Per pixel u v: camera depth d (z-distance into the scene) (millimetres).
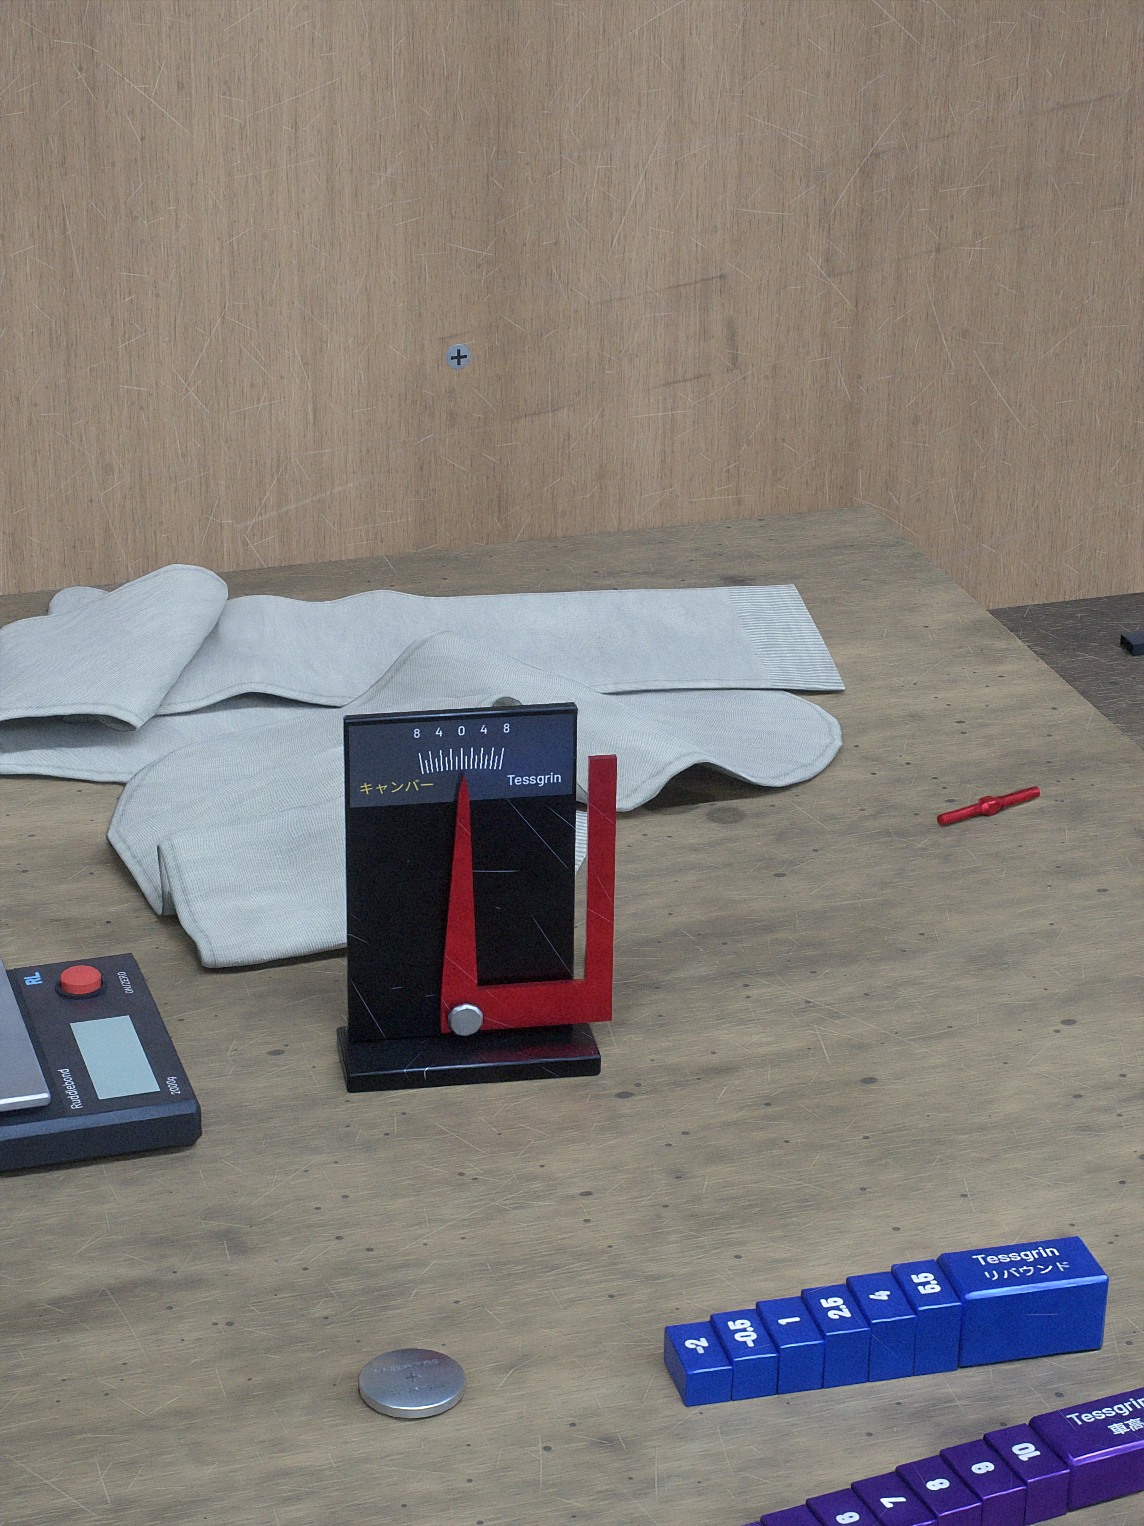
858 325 1065
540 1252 698
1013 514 1109
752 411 1066
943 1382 659
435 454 1039
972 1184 724
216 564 1031
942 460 1093
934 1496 613
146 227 982
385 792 740
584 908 836
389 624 985
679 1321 677
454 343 1026
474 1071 757
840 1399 654
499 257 1019
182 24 962
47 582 1017
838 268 1055
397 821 744
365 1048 763
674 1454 637
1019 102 1051
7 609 1002
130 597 959
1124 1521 620
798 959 814
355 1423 644
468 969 758
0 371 986
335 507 1035
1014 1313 660
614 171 1019
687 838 872
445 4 983
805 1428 645
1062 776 909
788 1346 650
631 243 1030
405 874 749
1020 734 933
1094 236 1078
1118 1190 723
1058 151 1062
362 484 1035
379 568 1035
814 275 1053
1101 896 846
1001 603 1122
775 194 1038
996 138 1054
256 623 976
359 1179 722
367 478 1035
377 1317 676
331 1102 751
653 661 967
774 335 1057
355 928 753
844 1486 629
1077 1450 620
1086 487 1114
